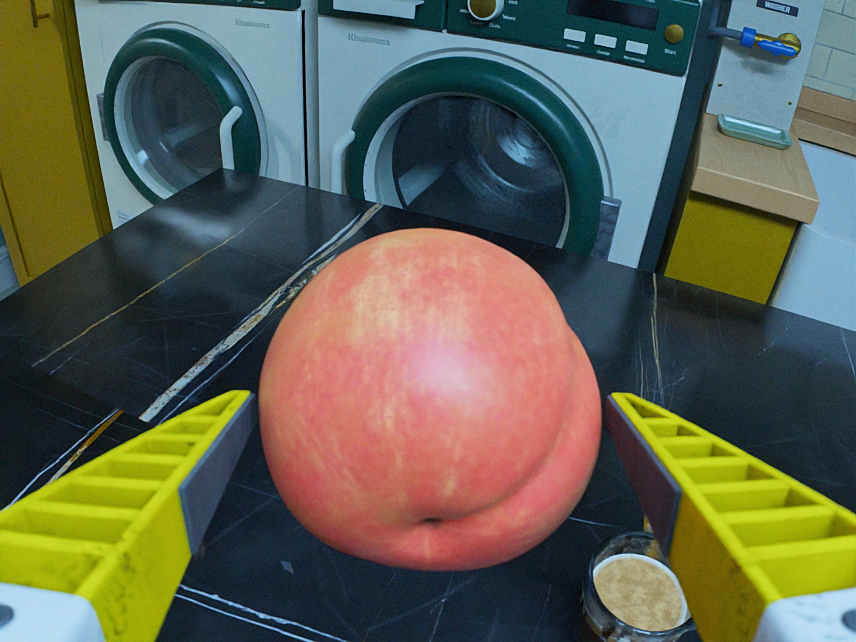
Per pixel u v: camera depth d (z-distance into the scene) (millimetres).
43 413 571
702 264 954
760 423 631
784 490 97
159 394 609
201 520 106
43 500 92
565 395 126
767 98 1037
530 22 861
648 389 667
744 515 89
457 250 133
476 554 134
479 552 133
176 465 106
